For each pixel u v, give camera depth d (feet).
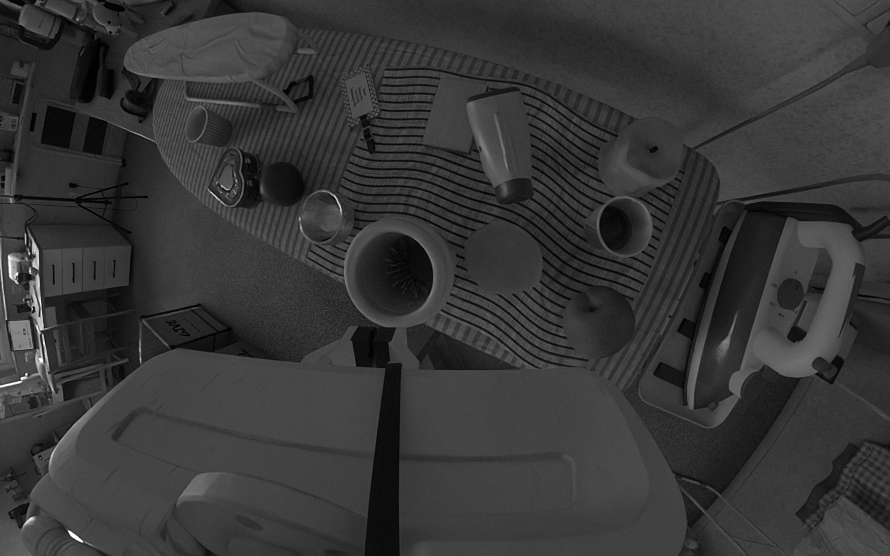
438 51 1.056
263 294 4.857
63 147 3.982
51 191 4.135
